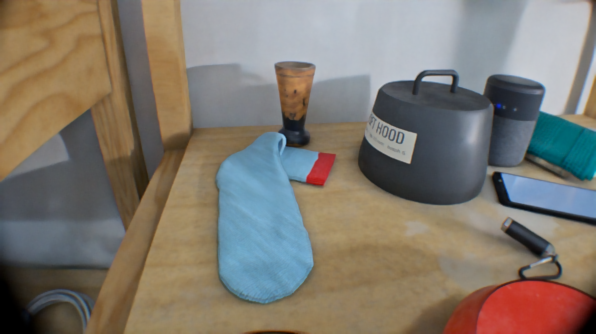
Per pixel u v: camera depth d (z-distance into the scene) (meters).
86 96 0.349
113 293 0.230
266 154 0.372
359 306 0.215
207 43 0.497
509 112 0.378
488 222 0.304
